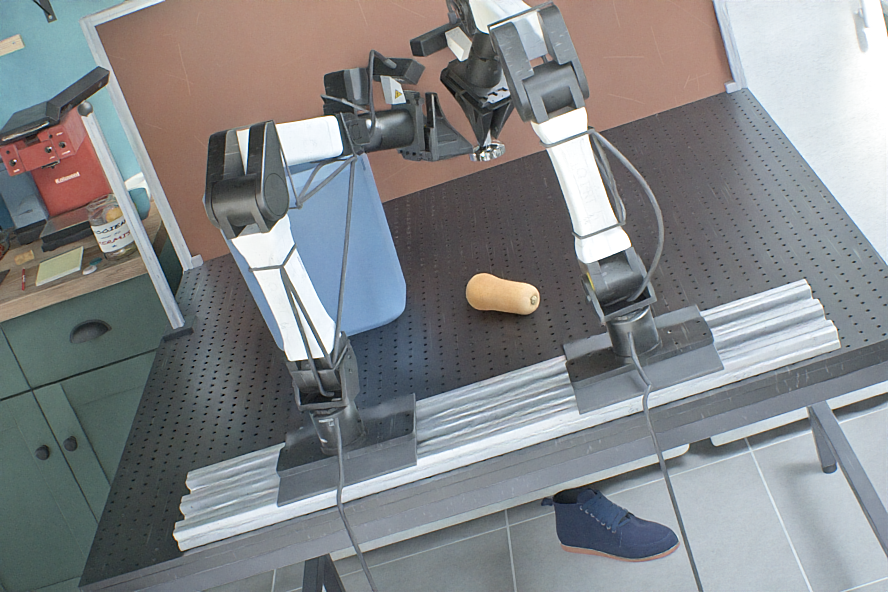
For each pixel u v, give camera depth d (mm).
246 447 2207
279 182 1868
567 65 1870
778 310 2023
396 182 2978
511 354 2196
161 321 3311
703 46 2887
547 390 1995
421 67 2122
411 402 2081
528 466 1937
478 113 2218
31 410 3389
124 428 3424
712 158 2629
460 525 3548
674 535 3171
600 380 1955
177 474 2203
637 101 2928
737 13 3005
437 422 2018
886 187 3167
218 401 2388
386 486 1956
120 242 3227
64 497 3483
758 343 1919
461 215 2783
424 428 2021
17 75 3650
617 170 2728
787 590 2927
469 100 2198
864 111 3097
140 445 2335
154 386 2531
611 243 1920
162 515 2099
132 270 3223
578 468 1953
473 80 2183
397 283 2436
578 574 3213
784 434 3436
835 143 3123
